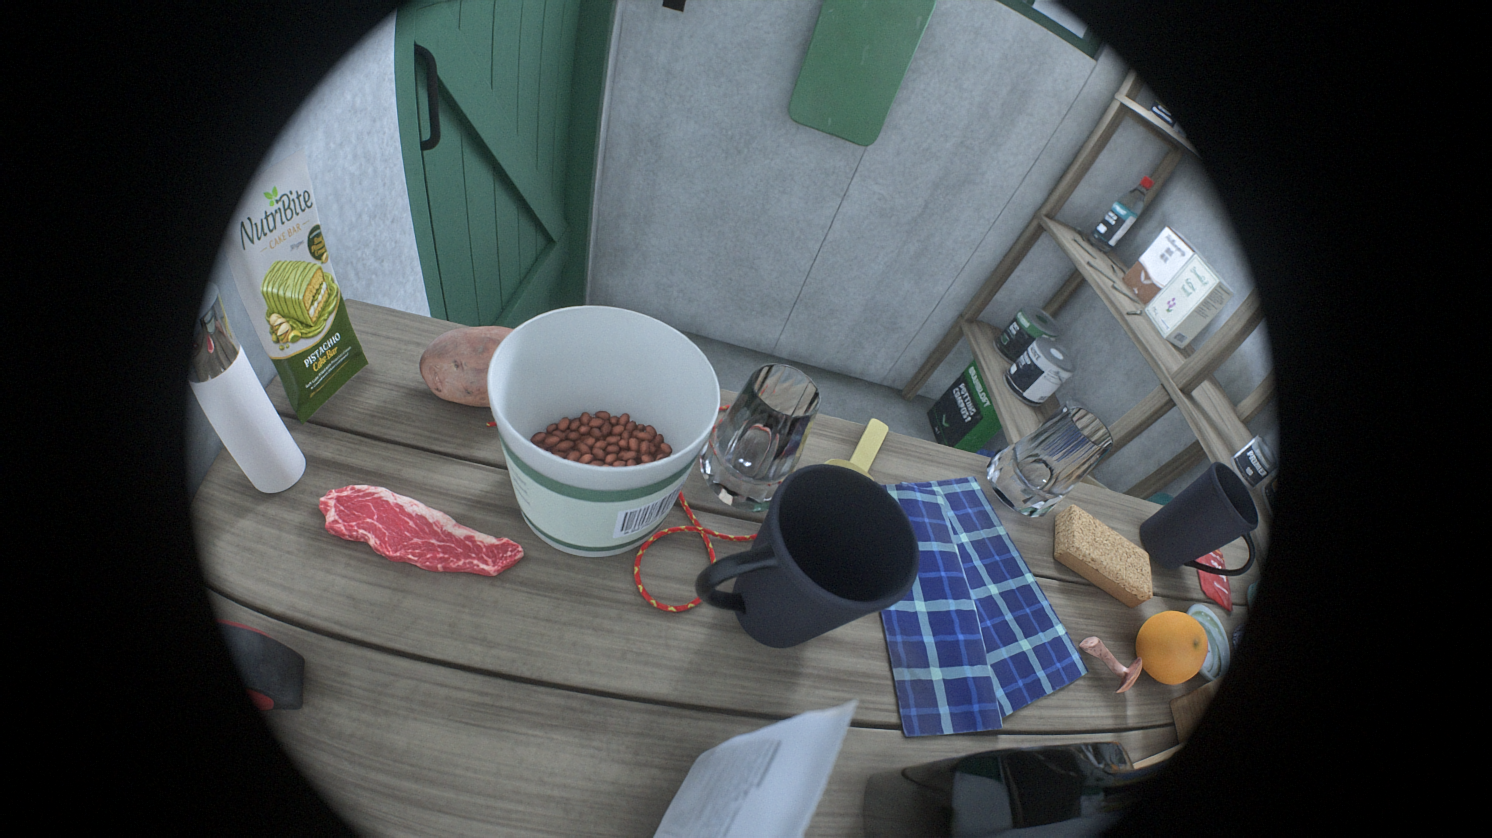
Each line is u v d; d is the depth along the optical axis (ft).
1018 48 3.375
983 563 1.400
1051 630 1.313
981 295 5.103
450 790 0.741
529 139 3.147
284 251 0.816
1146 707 1.228
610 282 5.496
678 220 4.869
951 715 1.073
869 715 1.036
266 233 0.754
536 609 0.986
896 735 1.019
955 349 5.878
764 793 0.432
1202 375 2.602
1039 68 3.465
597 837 0.763
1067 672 1.236
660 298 5.622
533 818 0.754
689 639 1.038
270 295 0.828
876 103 3.658
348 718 0.753
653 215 4.843
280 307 0.866
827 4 3.169
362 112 1.191
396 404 1.185
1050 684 1.195
